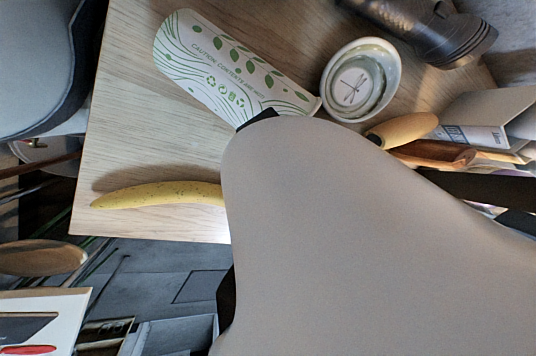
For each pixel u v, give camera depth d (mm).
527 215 1211
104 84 131
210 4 121
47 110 217
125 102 140
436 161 196
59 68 193
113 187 178
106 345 1638
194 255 1529
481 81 224
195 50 93
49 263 680
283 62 153
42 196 915
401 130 184
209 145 179
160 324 2129
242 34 135
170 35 90
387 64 164
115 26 115
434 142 201
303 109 113
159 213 212
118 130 150
